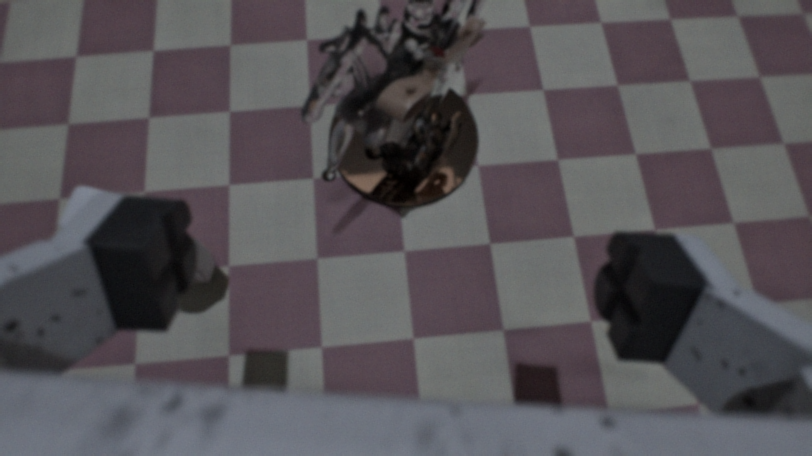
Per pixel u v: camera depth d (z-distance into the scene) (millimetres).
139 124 216
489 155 216
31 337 74
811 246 208
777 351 73
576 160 216
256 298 195
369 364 189
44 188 206
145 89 221
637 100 226
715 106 226
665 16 240
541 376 189
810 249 207
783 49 237
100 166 210
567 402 187
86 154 211
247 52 228
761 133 223
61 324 77
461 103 220
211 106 219
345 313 194
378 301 196
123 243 78
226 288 196
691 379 86
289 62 227
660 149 219
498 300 197
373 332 192
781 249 207
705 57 234
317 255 201
